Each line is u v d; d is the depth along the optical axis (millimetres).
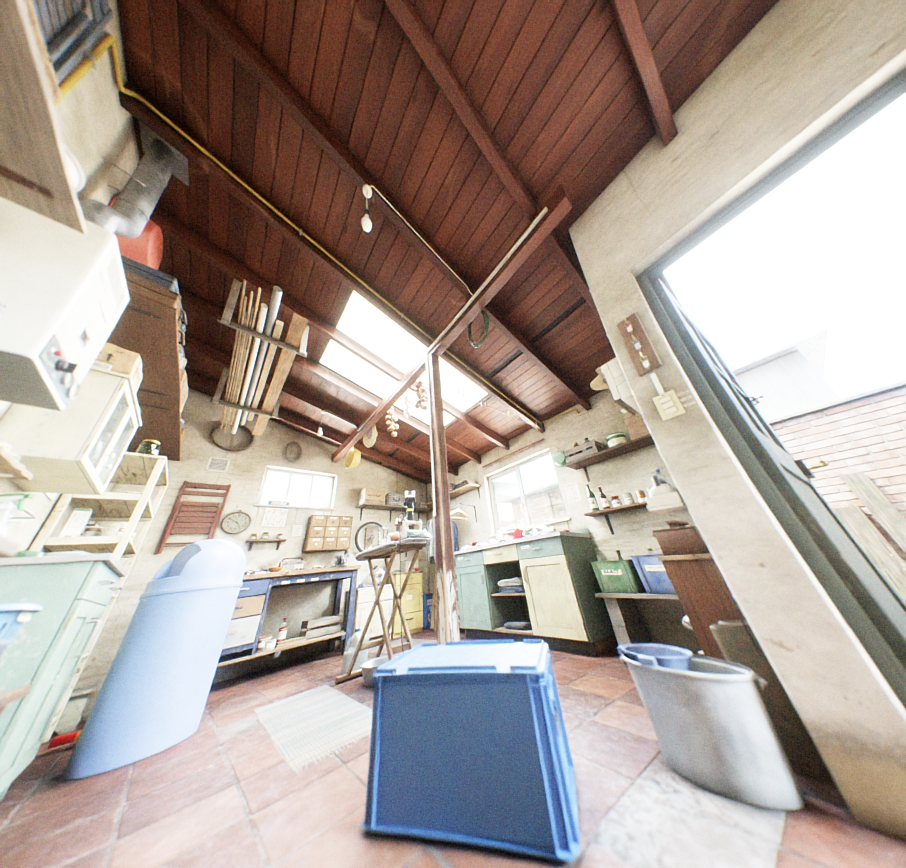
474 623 3131
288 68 1633
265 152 1888
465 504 4512
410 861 783
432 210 1989
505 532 3718
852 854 755
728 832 806
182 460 3458
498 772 825
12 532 1793
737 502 1082
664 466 2572
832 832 812
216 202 2127
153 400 2452
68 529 2152
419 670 971
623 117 1646
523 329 2609
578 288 2168
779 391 4687
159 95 1782
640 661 1079
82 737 1630
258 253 2348
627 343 1488
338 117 1733
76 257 1166
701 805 889
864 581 1009
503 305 2446
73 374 1190
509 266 1950
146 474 2738
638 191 1676
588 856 750
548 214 1742
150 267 1868
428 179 1876
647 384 1383
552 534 2591
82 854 1022
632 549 2622
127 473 2670
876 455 2853
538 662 920
